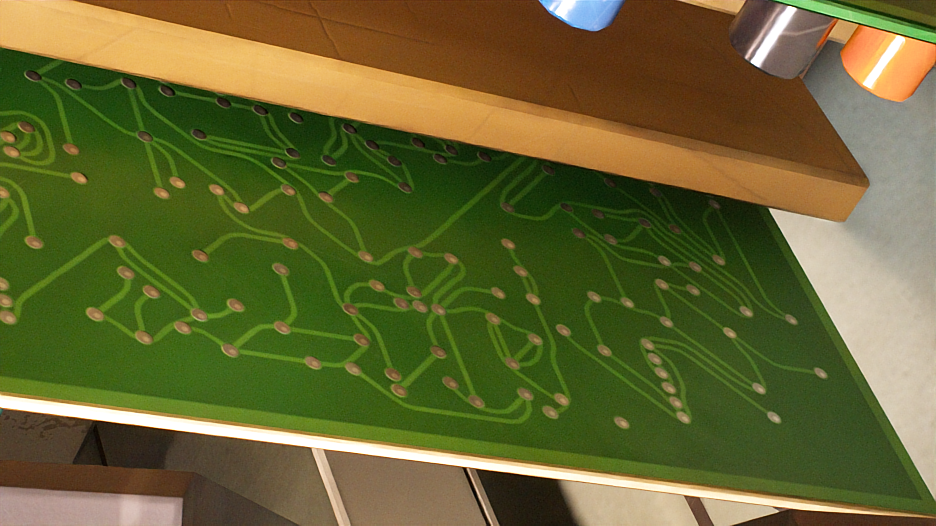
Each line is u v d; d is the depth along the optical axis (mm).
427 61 291
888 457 298
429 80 287
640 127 303
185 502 129
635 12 331
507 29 308
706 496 276
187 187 272
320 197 283
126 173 268
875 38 274
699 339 298
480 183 302
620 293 298
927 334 391
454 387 266
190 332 252
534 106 295
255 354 254
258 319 259
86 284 250
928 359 390
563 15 253
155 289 255
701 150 308
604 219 310
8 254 247
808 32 264
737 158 311
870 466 294
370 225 283
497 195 302
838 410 301
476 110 291
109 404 237
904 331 396
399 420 257
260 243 270
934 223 394
